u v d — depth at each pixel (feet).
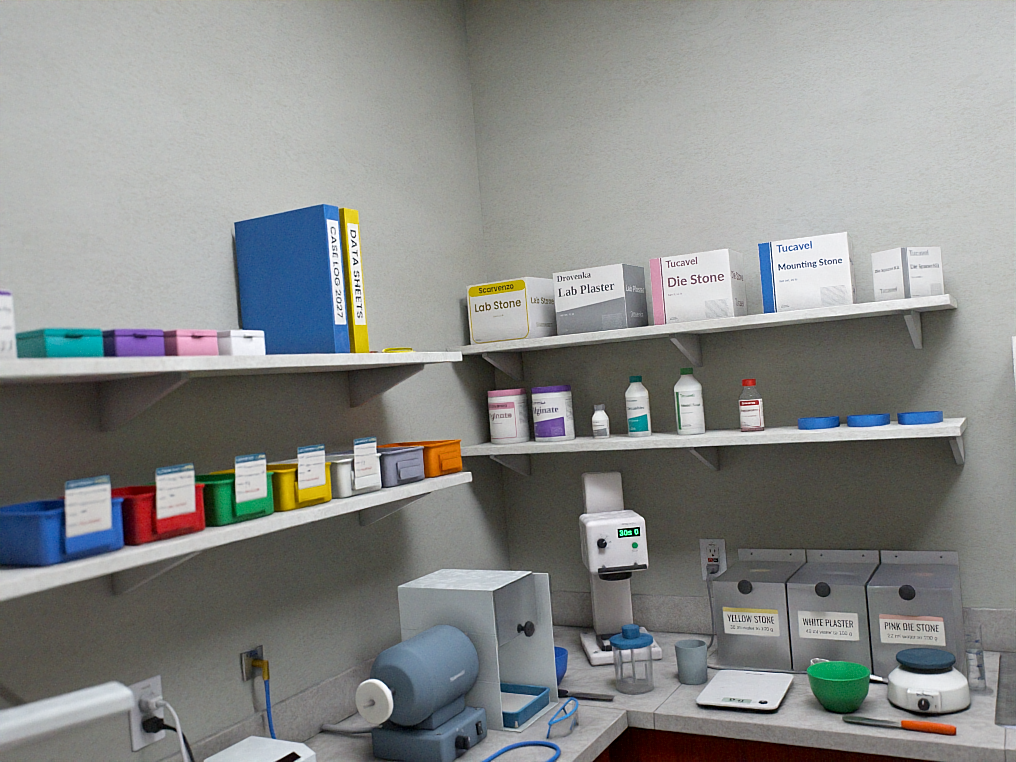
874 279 7.174
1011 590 7.179
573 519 8.940
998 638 7.181
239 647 6.111
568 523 8.967
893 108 7.451
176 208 5.916
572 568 8.964
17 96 5.019
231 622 6.067
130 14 5.711
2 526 4.273
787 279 7.223
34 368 4.059
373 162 7.781
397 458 6.508
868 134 7.548
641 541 7.648
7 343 4.082
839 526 7.770
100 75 5.490
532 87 8.976
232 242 6.317
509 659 7.015
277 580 6.458
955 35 7.220
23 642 4.828
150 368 4.596
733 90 8.055
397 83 8.173
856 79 7.576
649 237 8.469
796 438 7.069
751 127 7.993
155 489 5.158
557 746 5.973
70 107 5.298
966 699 6.077
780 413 7.967
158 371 4.644
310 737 6.548
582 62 8.718
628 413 8.082
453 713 6.164
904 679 6.179
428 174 8.502
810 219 7.789
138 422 5.547
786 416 7.944
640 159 8.482
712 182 8.173
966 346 7.265
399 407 7.852
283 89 6.875
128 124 5.639
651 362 8.504
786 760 6.156
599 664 7.643
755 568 7.728
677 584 8.465
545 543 9.094
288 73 6.935
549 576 9.086
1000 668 6.786
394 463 6.474
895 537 7.564
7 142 4.949
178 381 4.990
